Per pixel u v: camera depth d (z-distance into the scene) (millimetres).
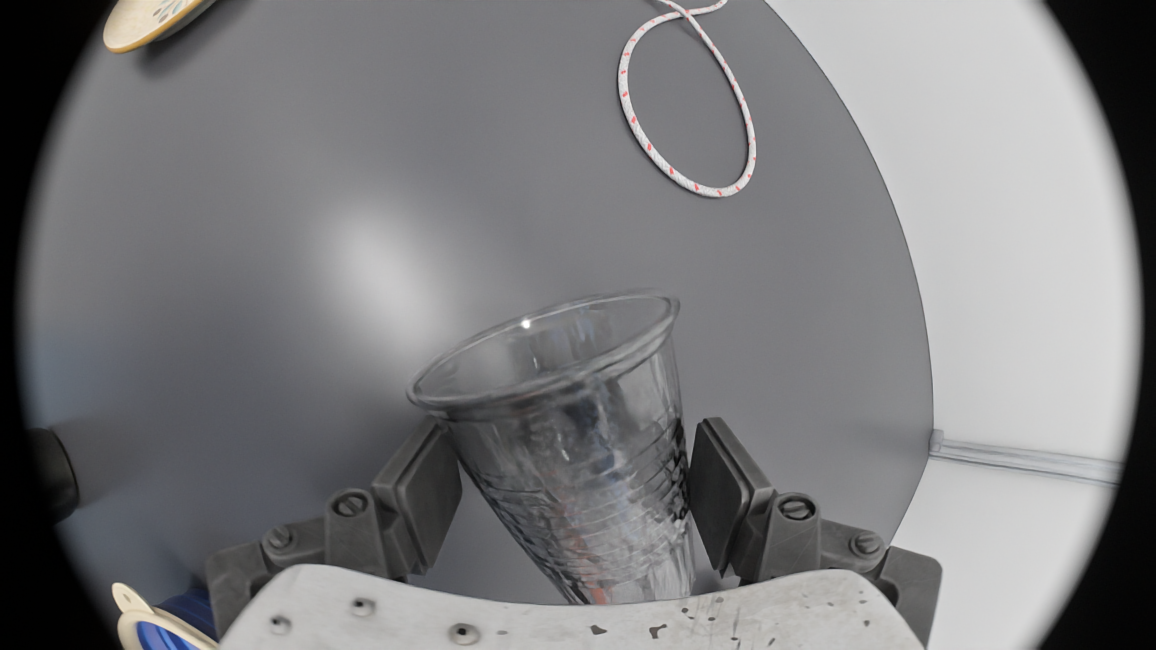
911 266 297
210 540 75
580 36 149
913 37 120
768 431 186
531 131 140
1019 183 98
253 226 99
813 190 209
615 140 154
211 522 78
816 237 207
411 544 69
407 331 124
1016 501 133
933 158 195
